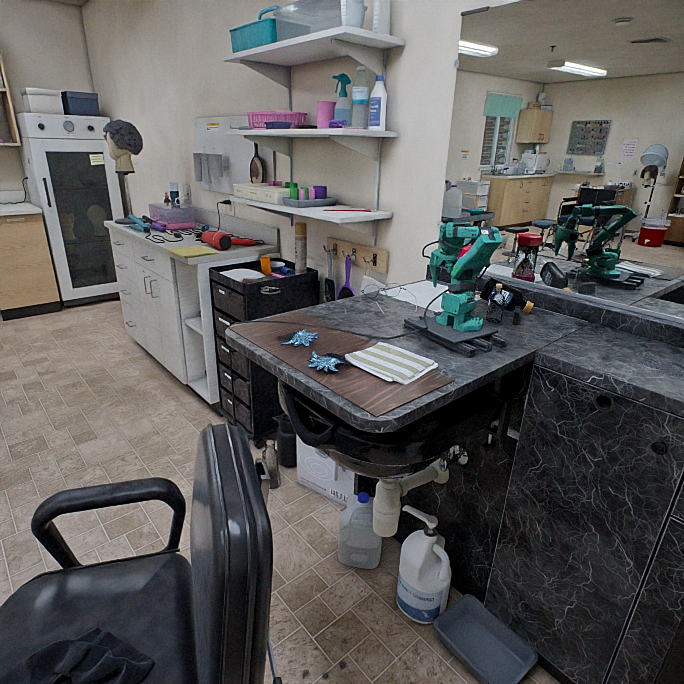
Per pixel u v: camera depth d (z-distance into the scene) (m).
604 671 1.118
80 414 2.493
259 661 0.697
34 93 3.437
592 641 1.124
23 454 2.165
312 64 1.914
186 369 2.590
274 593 1.526
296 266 2.090
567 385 1.024
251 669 0.695
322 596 1.521
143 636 0.881
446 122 1.503
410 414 0.806
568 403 1.031
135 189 3.860
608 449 0.987
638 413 0.925
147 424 2.420
